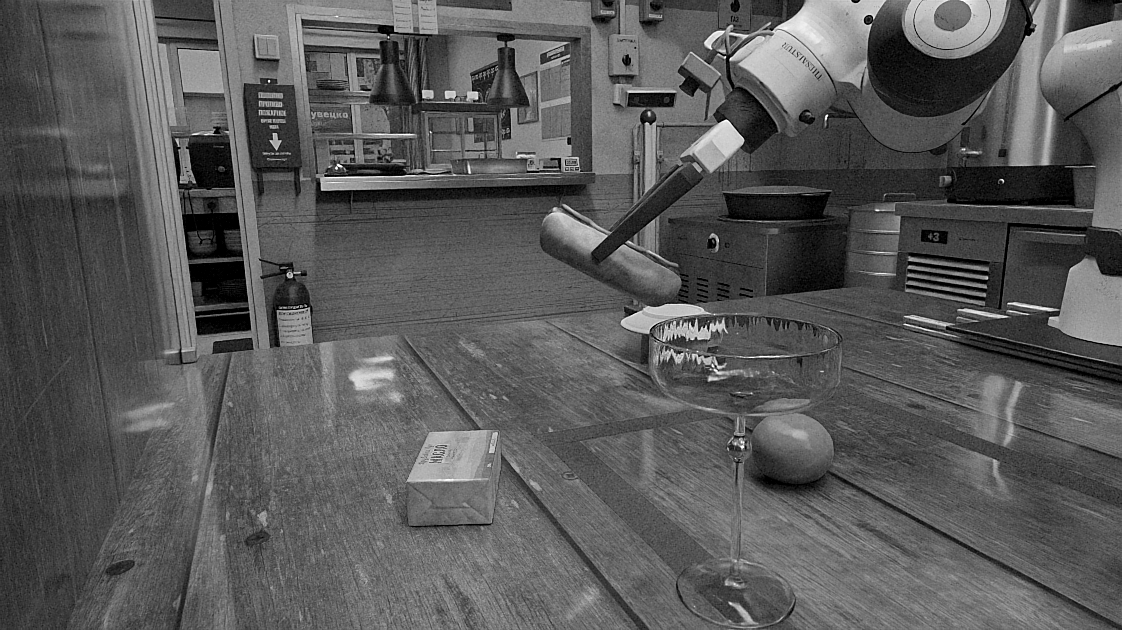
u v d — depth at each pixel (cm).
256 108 261.7
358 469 61.7
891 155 304.2
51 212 46.3
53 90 49.9
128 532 51.9
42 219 44.3
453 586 44.3
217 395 83.0
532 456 63.8
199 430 71.9
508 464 62.2
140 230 77.0
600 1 305.9
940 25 50.3
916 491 56.0
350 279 290.5
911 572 45.1
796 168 356.7
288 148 268.4
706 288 313.5
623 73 318.0
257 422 73.8
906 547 47.9
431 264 303.1
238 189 267.8
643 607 41.8
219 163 423.6
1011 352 94.0
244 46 260.6
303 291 272.8
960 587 43.5
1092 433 67.3
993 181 191.1
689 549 48.0
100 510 50.6
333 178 267.8
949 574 44.8
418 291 302.9
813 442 55.2
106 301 58.4
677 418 72.6
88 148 58.0
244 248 272.3
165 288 89.9
